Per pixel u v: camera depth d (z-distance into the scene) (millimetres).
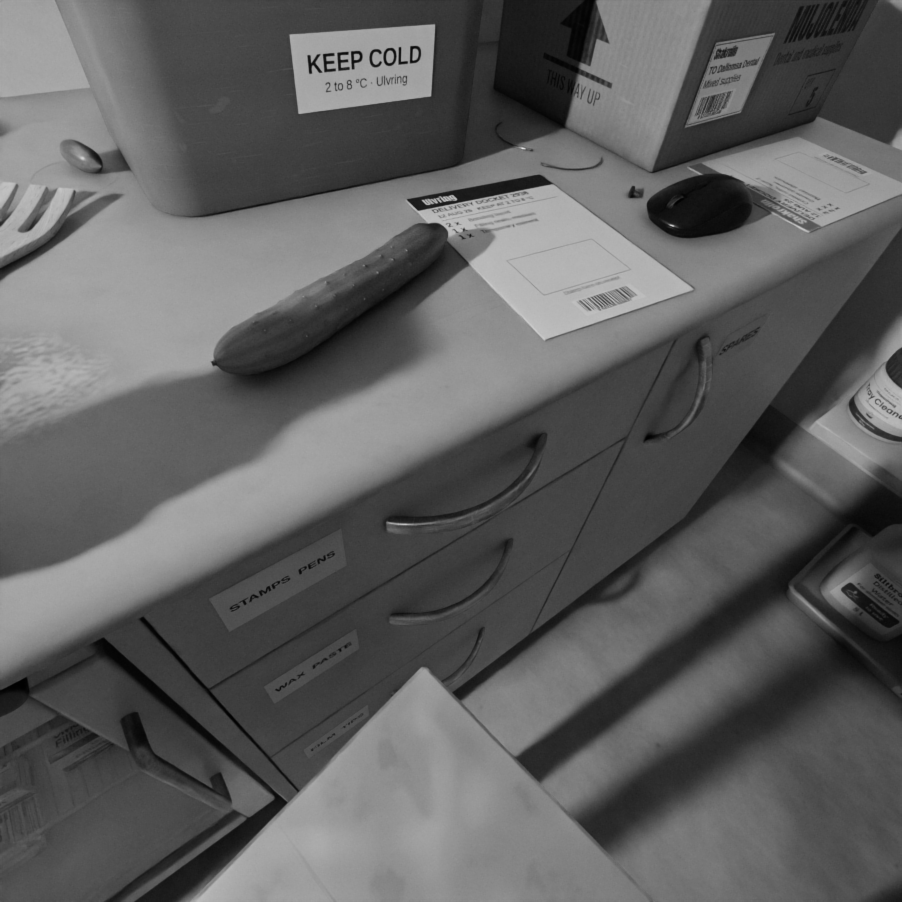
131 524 257
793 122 678
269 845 183
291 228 435
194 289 375
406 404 322
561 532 674
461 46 452
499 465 431
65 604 232
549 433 449
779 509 1424
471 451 386
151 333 342
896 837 970
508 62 646
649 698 1088
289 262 405
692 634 1182
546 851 189
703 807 975
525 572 697
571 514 648
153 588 248
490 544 543
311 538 334
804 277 586
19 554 242
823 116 1121
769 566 1310
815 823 974
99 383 312
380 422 312
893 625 1151
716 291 435
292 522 278
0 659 221
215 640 346
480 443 386
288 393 320
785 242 493
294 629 404
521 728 1032
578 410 453
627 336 388
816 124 705
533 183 521
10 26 515
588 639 1155
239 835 891
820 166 611
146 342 337
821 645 1192
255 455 289
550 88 615
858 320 1222
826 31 591
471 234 451
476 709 1047
